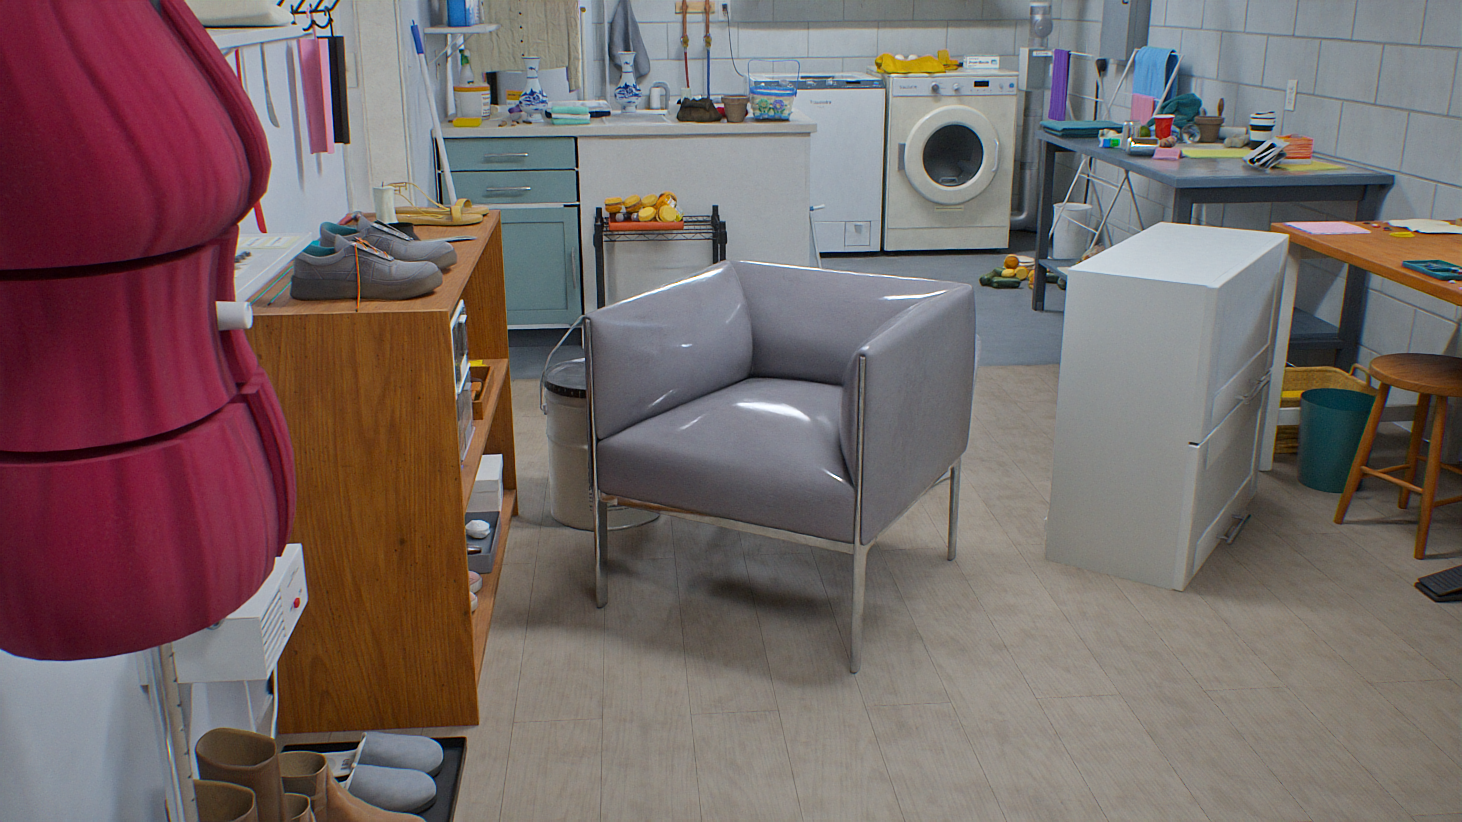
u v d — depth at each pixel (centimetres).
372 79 428.1
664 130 499.4
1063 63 598.7
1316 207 476.9
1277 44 501.7
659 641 291.4
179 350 100.0
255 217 255.7
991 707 263.9
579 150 502.3
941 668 279.1
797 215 516.7
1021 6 743.5
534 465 399.0
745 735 254.7
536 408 452.8
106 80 88.5
